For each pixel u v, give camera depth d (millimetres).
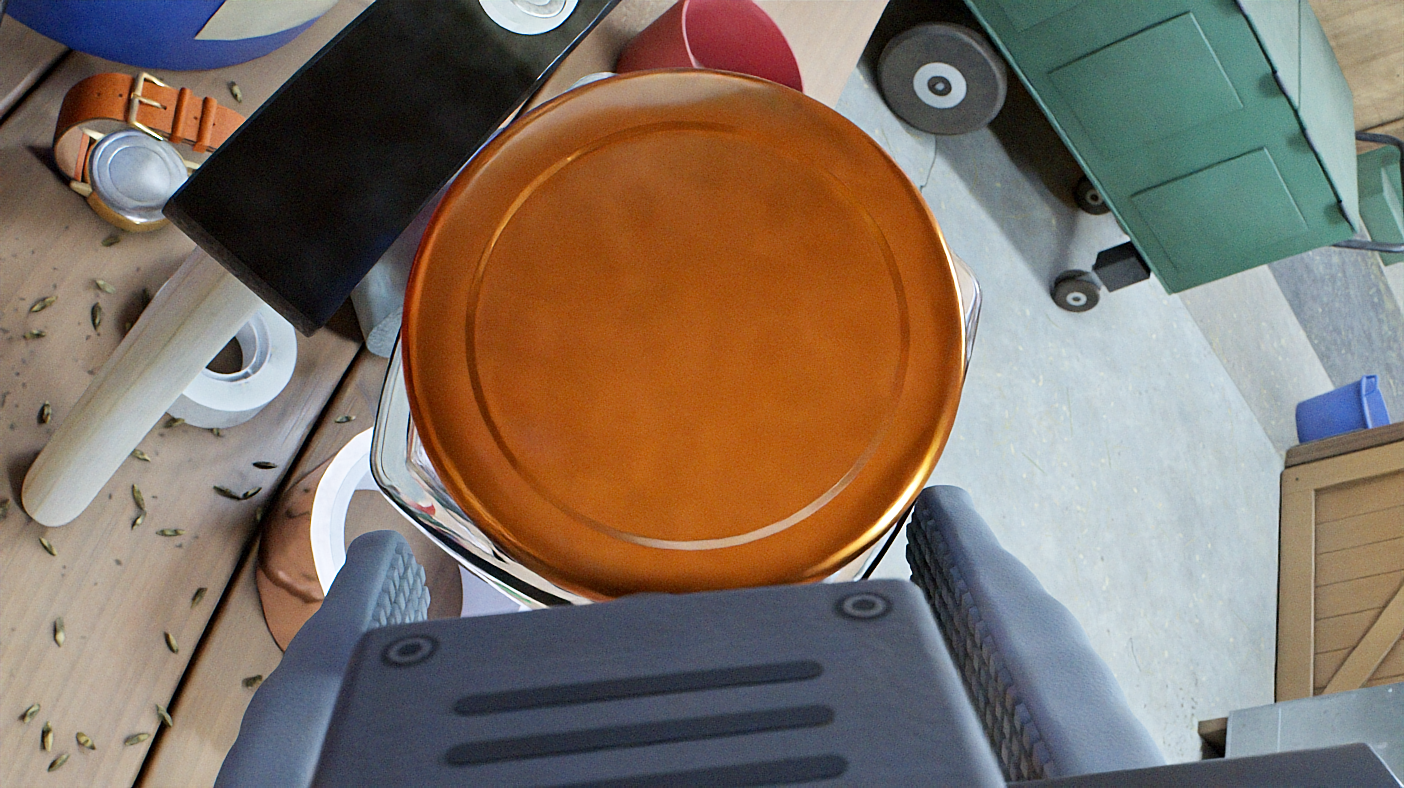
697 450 117
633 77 107
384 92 142
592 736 50
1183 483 3374
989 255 2578
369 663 53
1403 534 3796
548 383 110
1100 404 2972
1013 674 122
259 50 346
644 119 108
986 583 135
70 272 298
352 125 140
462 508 109
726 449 118
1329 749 95
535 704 52
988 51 2140
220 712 344
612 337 112
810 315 119
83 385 304
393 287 347
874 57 2258
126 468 318
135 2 278
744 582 121
